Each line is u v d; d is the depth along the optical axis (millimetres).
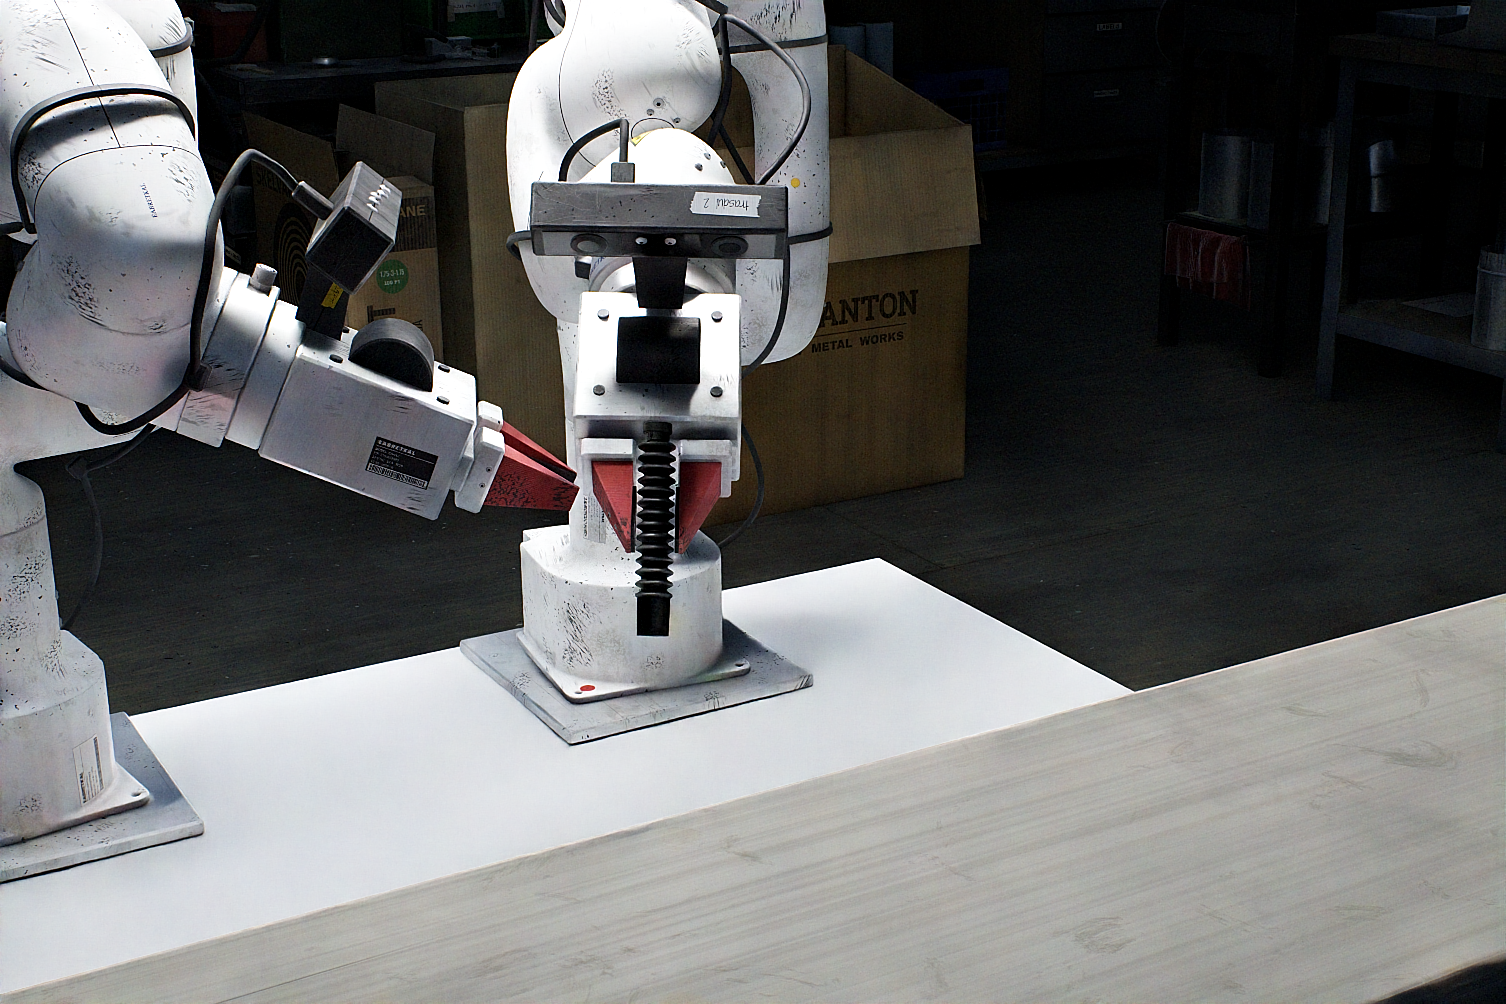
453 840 1190
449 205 4147
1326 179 4967
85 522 4008
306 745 1314
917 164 3946
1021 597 3576
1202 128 7515
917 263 4022
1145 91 7346
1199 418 4631
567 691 1356
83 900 1127
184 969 399
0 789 1161
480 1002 387
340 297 918
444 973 397
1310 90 7451
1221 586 3618
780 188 996
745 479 3955
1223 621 3461
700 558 1391
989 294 5861
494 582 3670
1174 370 5036
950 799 466
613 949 405
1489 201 5149
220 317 897
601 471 996
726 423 1004
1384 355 5157
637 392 1010
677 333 1011
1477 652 545
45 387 912
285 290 4369
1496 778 473
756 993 389
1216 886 427
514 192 1136
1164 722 504
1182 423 4594
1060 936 408
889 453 4110
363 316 4051
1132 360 5132
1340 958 399
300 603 3580
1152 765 482
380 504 4098
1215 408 4708
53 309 871
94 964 1063
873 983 392
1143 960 399
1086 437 4497
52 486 4230
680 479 995
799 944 406
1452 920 413
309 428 906
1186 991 389
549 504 956
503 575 3704
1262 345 4953
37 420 1142
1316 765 481
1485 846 442
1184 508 4029
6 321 900
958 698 1375
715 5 1150
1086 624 3453
